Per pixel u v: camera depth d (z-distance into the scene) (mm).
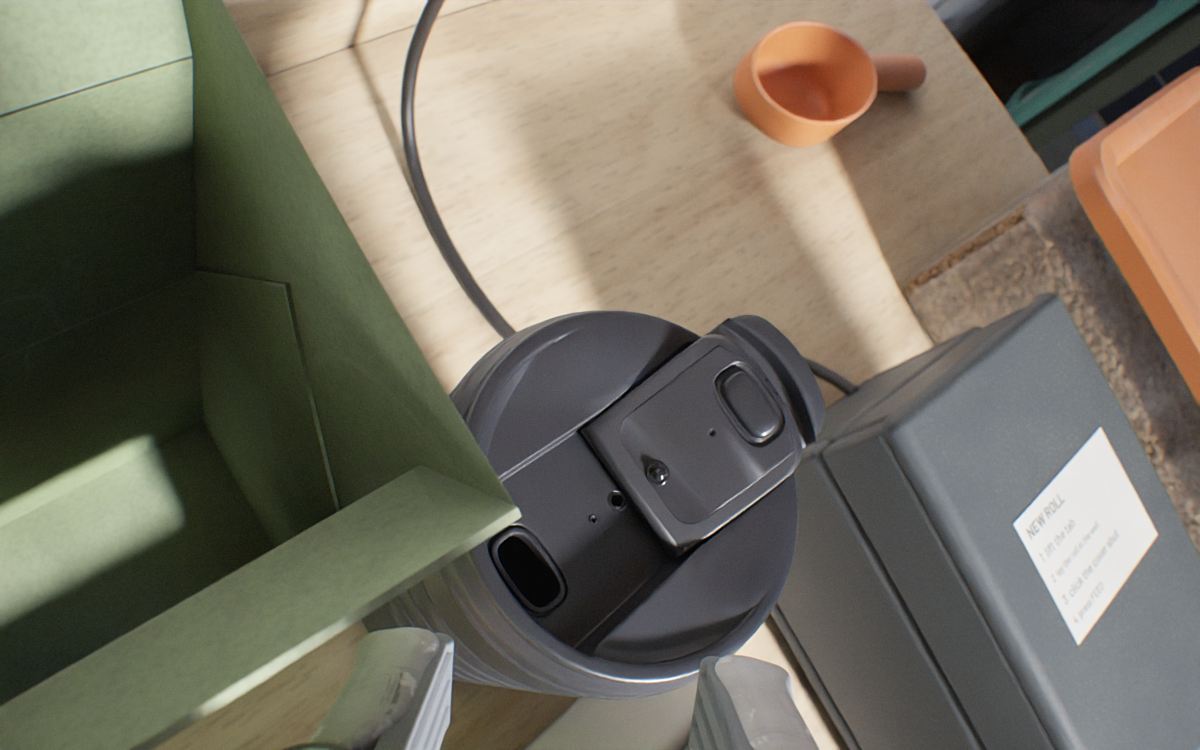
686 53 472
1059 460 295
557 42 434
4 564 257
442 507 100
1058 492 288
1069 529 285
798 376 204
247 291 150
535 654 161
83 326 175
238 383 201
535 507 181
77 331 175
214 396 247
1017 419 291
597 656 162
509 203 390
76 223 139
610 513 187
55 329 168
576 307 387
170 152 138
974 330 363
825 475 302
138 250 161
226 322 180
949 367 300
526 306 376
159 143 134
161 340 209
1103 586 284
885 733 334
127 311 182
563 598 179
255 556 295
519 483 181
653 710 285
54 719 79
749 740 101
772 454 190
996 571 263
